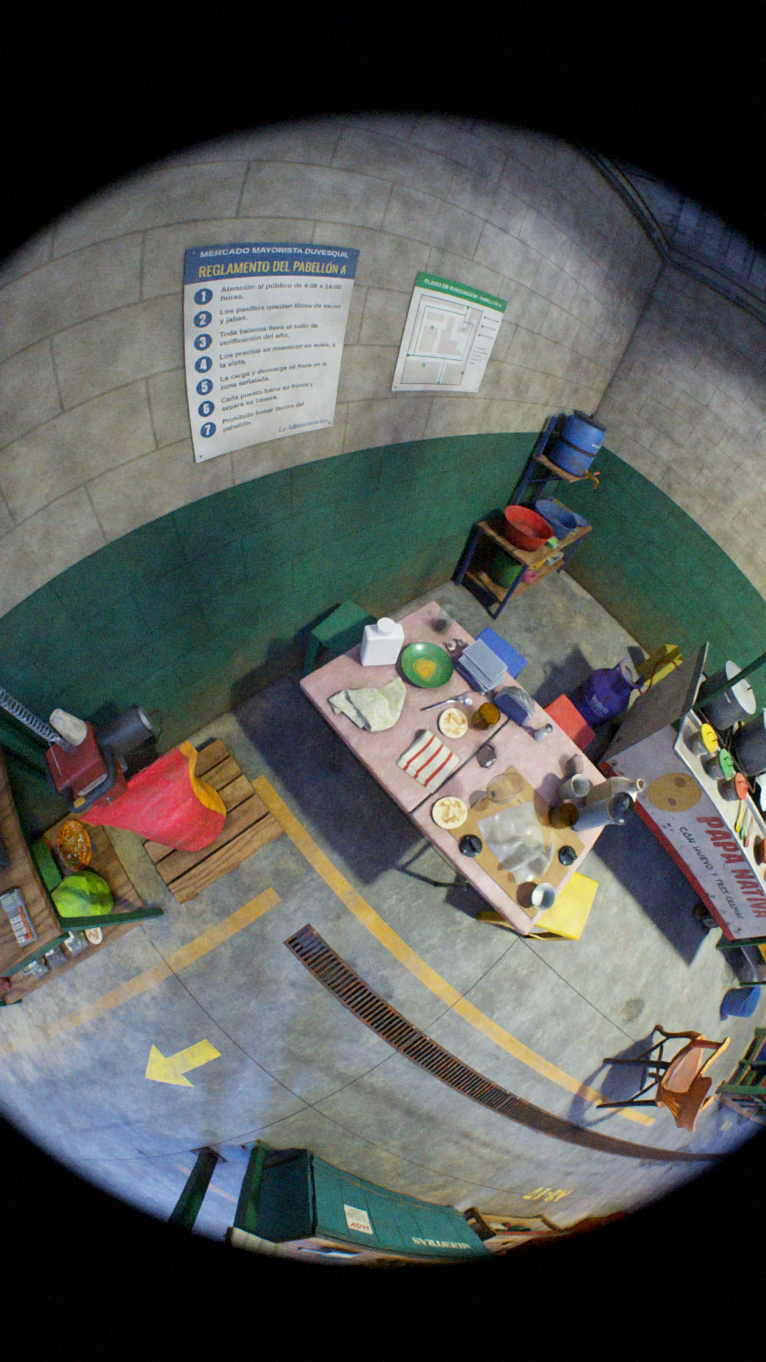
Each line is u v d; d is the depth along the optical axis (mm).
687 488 1681
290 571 1362
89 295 176
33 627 653
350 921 1415
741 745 1184
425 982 1309
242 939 1276
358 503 1315
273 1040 1038
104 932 992
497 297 721
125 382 422
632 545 2309
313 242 345
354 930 1396
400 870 1572
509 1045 1144
